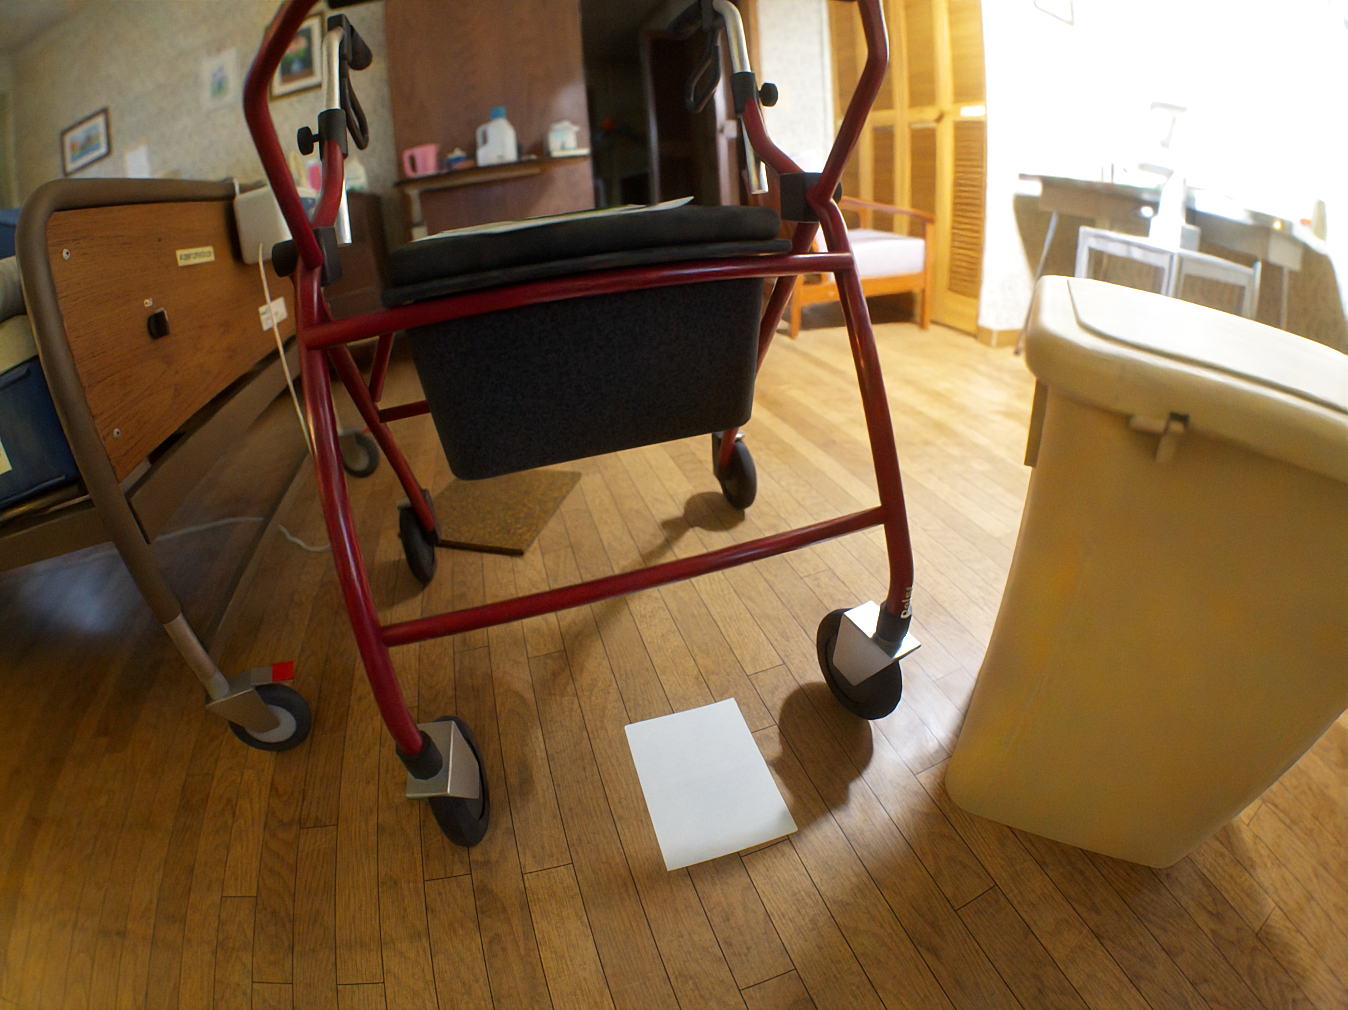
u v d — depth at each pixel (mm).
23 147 1197
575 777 610
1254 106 1006
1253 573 242
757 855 509
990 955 361
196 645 502
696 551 1005
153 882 383
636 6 3696
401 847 511
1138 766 355
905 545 521
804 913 443
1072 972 315
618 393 514
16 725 513
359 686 733
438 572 984
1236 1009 185
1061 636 361
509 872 496
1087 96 1661
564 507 1166
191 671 727
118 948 281
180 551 1068
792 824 538
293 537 1110
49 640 736
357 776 593
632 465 1315
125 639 777
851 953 397
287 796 549
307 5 188
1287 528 216
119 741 563
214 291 675
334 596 924
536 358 471
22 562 368
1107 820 399
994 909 404
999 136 1692
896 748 610
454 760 471
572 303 456
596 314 468
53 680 639
